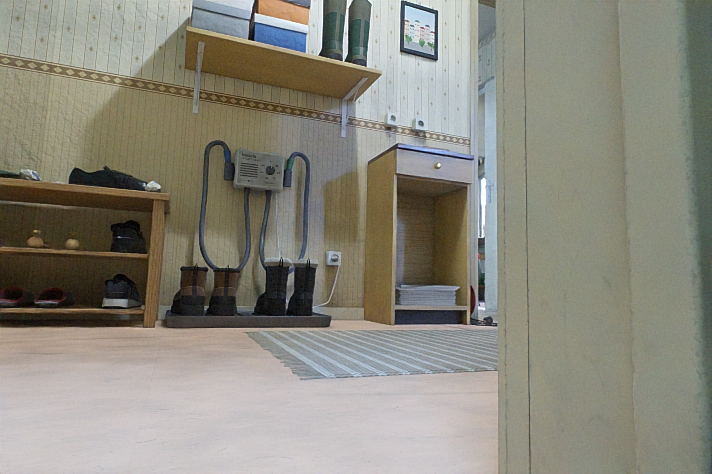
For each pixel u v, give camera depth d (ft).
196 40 5.922
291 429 1.673
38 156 5.914
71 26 6.205
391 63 8.089
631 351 0.631
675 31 0.556
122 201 5.481
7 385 2.218
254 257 6.847
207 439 1.539
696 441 0.501
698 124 0.540
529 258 0.825
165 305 6.318
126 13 6.488
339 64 6.459
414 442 1.571
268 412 1.886
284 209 7.093
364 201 7.630
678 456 0.518
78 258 5.975
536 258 0.809
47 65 6.051
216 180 6.742
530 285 0.818
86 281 5.985
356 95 7.473
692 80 0.544
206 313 6.109
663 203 0.554
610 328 0.663
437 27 8.481
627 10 0.619
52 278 5.844
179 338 4.260
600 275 0.685
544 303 0.784
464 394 2.318
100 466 1.291
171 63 6.657
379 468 1.336
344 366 2.935
